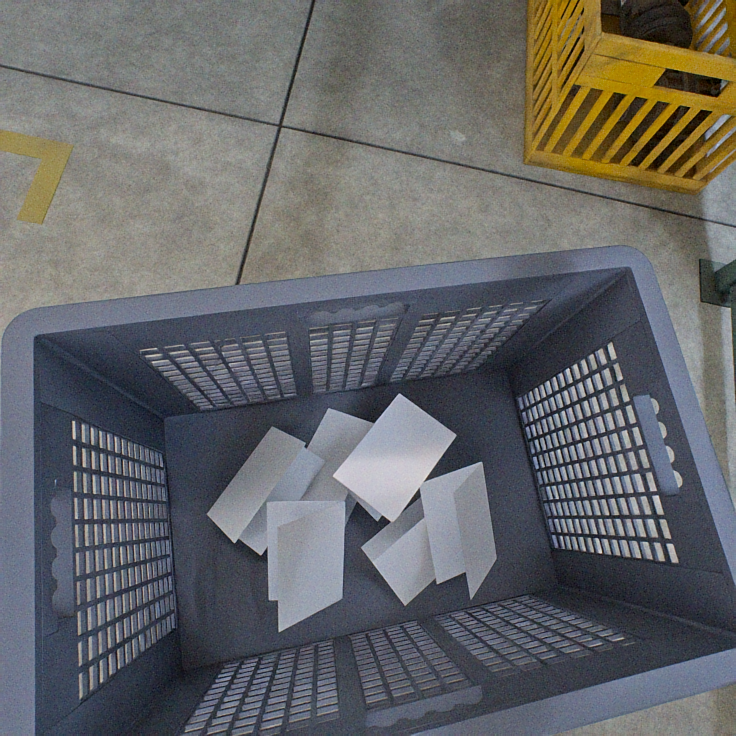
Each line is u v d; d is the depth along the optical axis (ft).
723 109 2.587
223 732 1.396
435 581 2.343
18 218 2.629
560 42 2.747
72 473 1.406
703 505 1.425
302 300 1.417
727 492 1.420
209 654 2.149
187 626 2.167
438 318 1.761
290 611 2.073
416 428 2.300
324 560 2.135
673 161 2.973
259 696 1.652
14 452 1.219
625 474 1.777
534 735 1.194
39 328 1.306
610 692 1.240
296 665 1.918
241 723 1.461
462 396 2.602
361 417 2.508
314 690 1.601
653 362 1.546
